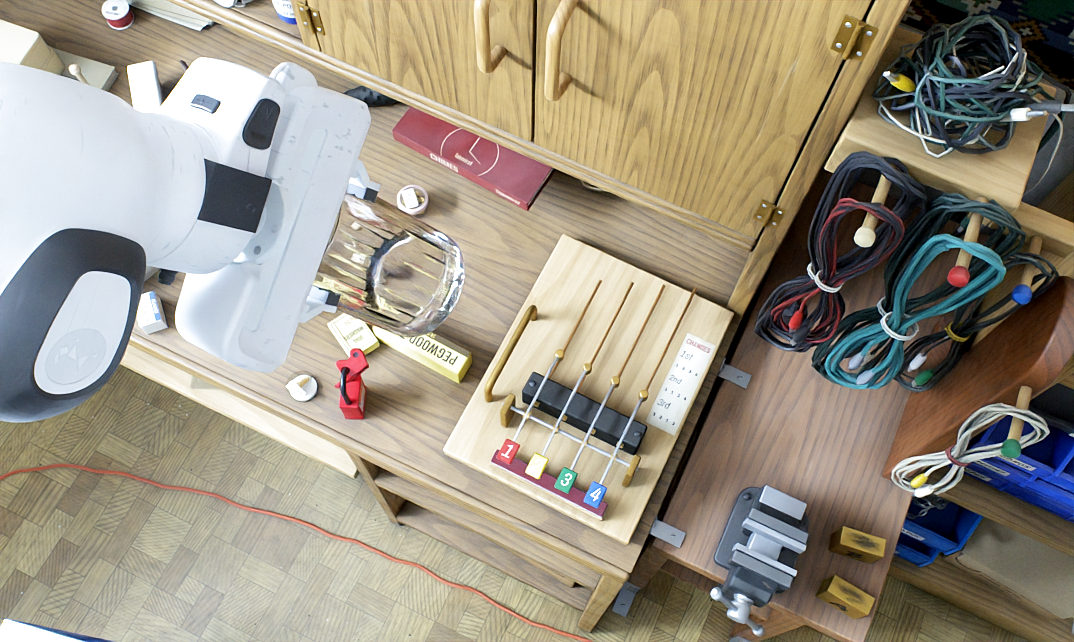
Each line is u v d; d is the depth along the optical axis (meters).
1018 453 0.793
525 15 0.863
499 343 1.158
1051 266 0.806
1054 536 1.261
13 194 0.468
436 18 0.926
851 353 1.014
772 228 0.979
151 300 1.133
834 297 0.895
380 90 1.090
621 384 1.124
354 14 0.982
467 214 1.221
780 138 0.853
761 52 0.772
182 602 1.679
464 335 1.160
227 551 1.714
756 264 1.053
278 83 0.596
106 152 0.500
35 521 1.719
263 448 1.786
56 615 1.662
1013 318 0.907
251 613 1.677
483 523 1.403
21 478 1.746
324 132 0.665
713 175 0.947
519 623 1.690
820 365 1.103
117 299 0.521
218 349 0.645
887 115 0.798
